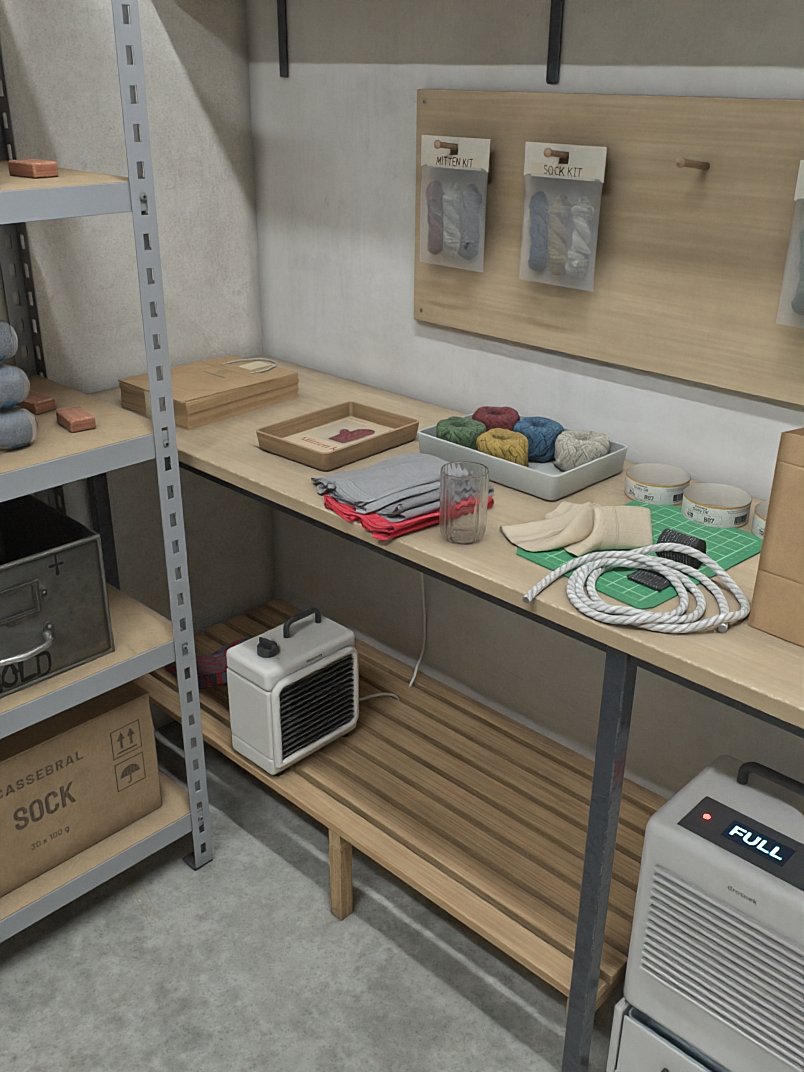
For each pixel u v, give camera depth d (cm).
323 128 196.5
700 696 174.2
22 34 172.3
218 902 191.1
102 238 193.8
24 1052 161.6
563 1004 171.1
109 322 200.2
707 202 145.5
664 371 158.4
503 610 201.2
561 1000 171.8
